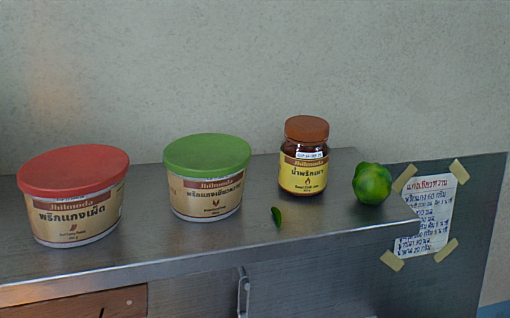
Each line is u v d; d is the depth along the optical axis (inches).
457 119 32.93
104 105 23.74
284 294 30.95
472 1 30.81
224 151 21.44
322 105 28.53
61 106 22.99
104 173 18.44
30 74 22.12
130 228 19.50
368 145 30.59
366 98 29.60
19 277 16.22
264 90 26.83
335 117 29.09
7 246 17.71
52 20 21.89
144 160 25.23
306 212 21.94
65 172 18.24
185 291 28.08
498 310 40.21
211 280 28.57
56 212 17.28
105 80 23.45
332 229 20.79
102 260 17.45
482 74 32.74
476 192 35.35
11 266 16.71
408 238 33.82
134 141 24.77
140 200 21.61
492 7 31.57
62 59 22.47
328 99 28.58
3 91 21.88
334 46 27.81
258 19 25.63
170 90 24.80
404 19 29.18
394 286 34.60
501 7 31.86
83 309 25.21
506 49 33.00
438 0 29.78
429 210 33.90
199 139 22.46
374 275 33.56
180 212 20.35
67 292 16.72
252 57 26.06
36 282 16.21
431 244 34.87
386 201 23.62
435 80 31.31
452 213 34.95
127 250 18.13
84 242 18.12
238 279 29.16
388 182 22.72
